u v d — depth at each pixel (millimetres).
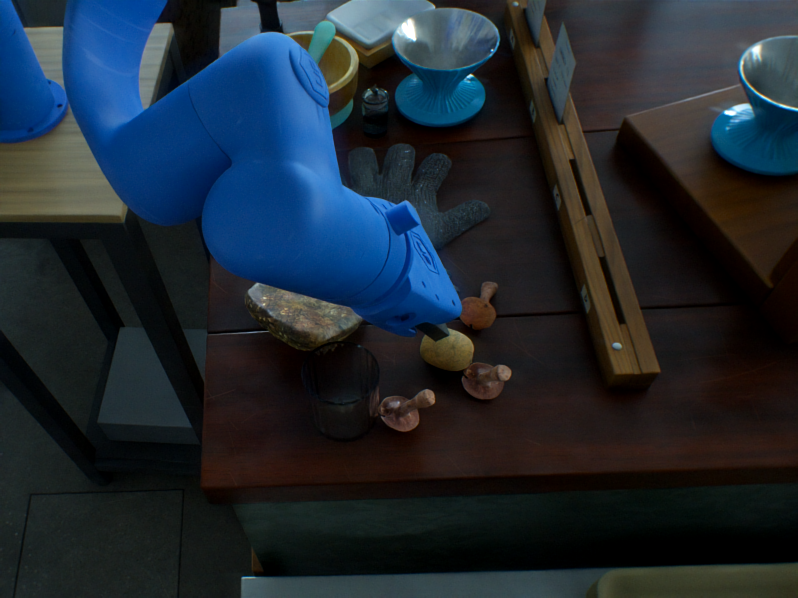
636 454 716
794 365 746
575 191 847
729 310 786
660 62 991
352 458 745
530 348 788
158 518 1827
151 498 1856
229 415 785
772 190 813
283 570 1015
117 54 516
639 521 833
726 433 717
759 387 738
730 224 796
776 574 801
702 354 763
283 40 450
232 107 440
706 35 1008
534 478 720
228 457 760
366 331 821
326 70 1014
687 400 739
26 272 2285
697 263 821
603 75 990
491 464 726
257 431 772
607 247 802
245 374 809
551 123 906
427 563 984
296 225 414
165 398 1718
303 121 436
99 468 1782
